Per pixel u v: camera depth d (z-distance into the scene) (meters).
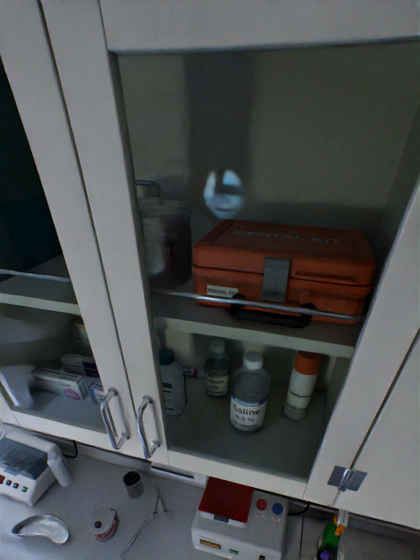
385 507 0.494
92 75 0.251
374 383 0.357
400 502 0.476
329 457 0.457
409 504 0.473
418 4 0.187
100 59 0.243
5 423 1.348
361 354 0.339
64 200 0.322
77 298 0.401
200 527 0.909
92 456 1.267
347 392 0.375
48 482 1.147
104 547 1.004
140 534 1.038
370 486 0.472
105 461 1.263
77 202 0.320
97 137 0.277
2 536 1.027
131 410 0.519
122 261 0.349
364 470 0.453
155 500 1.134
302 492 0.531
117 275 0.362
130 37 0.231
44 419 0.621
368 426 0.399
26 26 0.244
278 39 0.211
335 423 0.412
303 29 0.205
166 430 0.539
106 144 0.279
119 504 1.120
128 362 0.449
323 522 1.076
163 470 0.996
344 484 0.478
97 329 0.425
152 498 1.140
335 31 0.202
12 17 0.244
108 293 0.386
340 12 0.197
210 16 0.213
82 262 0.364
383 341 0.322
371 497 0.488
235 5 0.207
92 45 0.240
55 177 0.310
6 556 0.980
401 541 1.028
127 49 0.236
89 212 0.325
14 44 0.254
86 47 0.241
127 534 1.038
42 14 0.240
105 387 0.500
